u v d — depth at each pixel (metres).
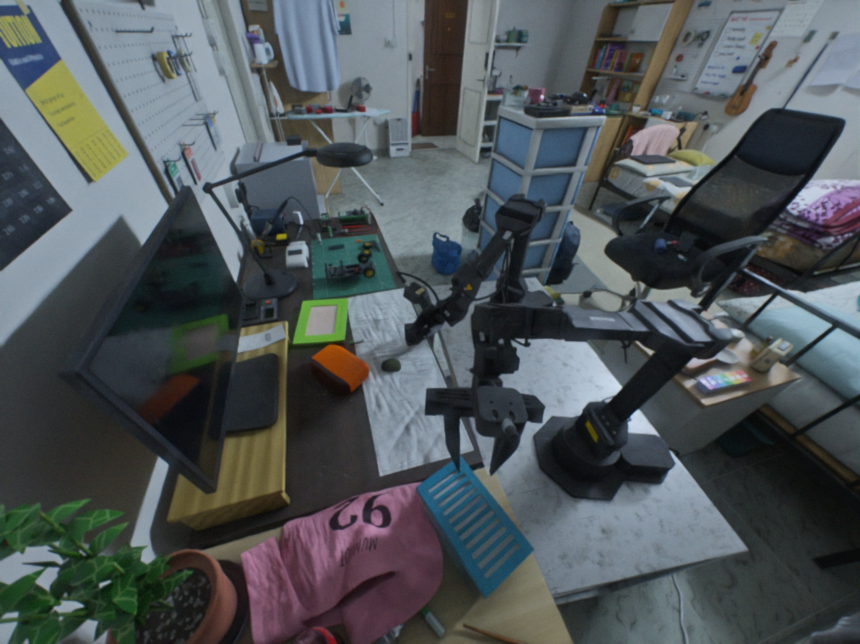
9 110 0.417
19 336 0.377
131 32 0.666
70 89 0.530
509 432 0.273
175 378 0.436
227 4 2.026
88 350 0.301
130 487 0.502
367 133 4.852
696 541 0.641
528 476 0.731
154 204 0.728
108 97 0.632
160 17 0.902
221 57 1.480
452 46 5.209
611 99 4.089
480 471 0.577
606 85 4.121
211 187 0.878
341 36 4.047
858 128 2.342
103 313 0.338
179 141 0.874
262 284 1.124
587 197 3.855
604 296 2.370
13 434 0.351
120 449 0.496
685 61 3.296
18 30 0.452
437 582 0.419
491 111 5.046
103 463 0.460
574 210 3.545
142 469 0.535
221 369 0.594
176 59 0.893
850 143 2.389
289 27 2.607
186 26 1.176
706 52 3.113
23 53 0.453
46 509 0.371
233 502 0.547
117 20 0.676
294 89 3.044
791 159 1.501
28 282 0.400
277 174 1.451
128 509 0.490
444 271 2.512
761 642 1.021
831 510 1.312
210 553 0.481
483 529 0.418
